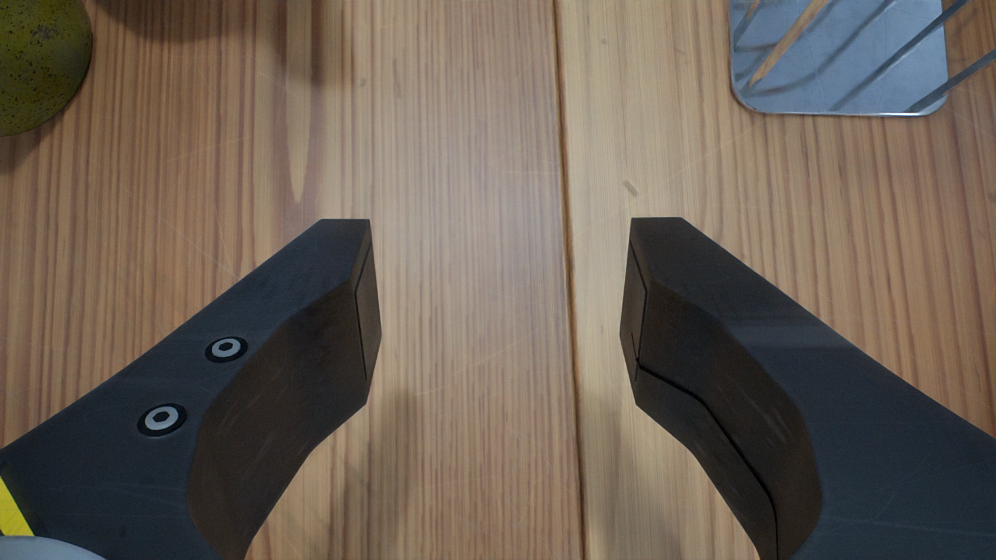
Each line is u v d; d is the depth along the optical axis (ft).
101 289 0.798
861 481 0.237
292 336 0.334
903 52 0.791
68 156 0.822
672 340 0.353
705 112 0.801
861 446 0.251
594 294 0.776
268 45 0.833
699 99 0.803
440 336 0.776
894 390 0.276
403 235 0.793
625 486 0.745
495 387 0.765
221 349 0.305
